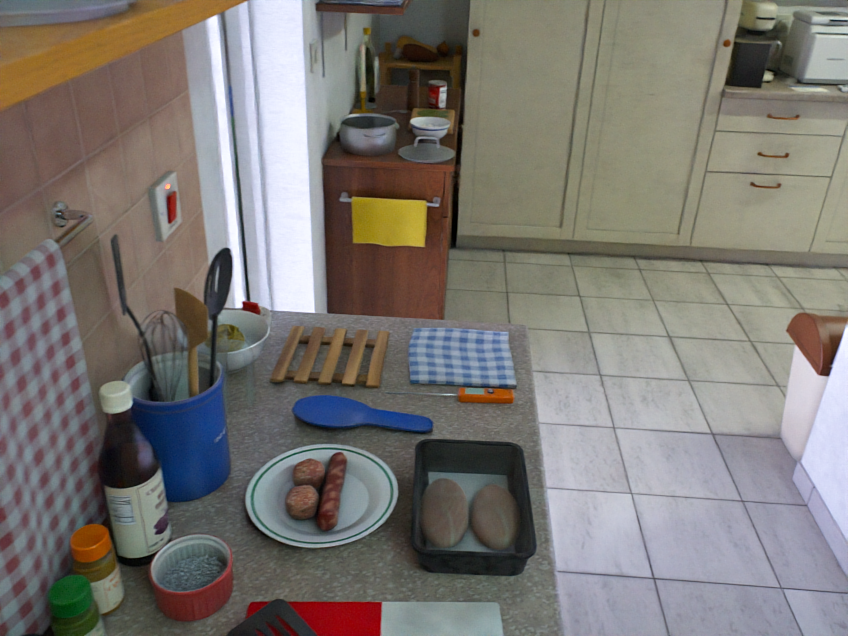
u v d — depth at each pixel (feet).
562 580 6.991
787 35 13.246
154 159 3.866
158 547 3.034
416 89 10.501
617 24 11.532
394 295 9.383
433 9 13.335
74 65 1.520
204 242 4.692
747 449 8.785
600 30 11.620
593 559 7.228
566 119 12.227
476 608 2.911
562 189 12.770
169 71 4.002
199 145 4.588
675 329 11.205
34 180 2.800
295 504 3.218
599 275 12.740
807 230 12.859
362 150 8.679
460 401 4.093
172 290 4.207
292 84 7.500
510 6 11.491
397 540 3.211
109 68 3.335
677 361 10.420
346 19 9.713
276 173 7.934
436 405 4.071
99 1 1.737
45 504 2.711
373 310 9.497
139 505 2.896
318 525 3.167
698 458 8.607
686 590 6.949
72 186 3.071
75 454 2.907
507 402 4.094
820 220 12.767
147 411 3.127
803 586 7.050
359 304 9.468
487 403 4.105
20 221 2.725
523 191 12.822
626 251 13.448
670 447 8.761
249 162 7.894
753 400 9.663
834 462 7.539
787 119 11.884
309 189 7.998
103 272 3.378
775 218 12.790
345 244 9.098
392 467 3.618
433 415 3.992
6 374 2.416
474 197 12.916
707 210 12.785
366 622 2.838
